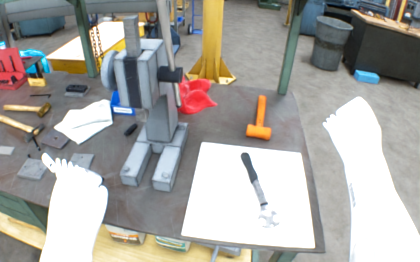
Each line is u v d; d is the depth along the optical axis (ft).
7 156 2.486
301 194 2.220
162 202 2.161
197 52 12.133
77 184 1.361
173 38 12.055
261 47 12.984
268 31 15.353
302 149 2.709
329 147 7.030
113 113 3.158
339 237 4.785
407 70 10.080
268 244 1.844
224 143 2.769
